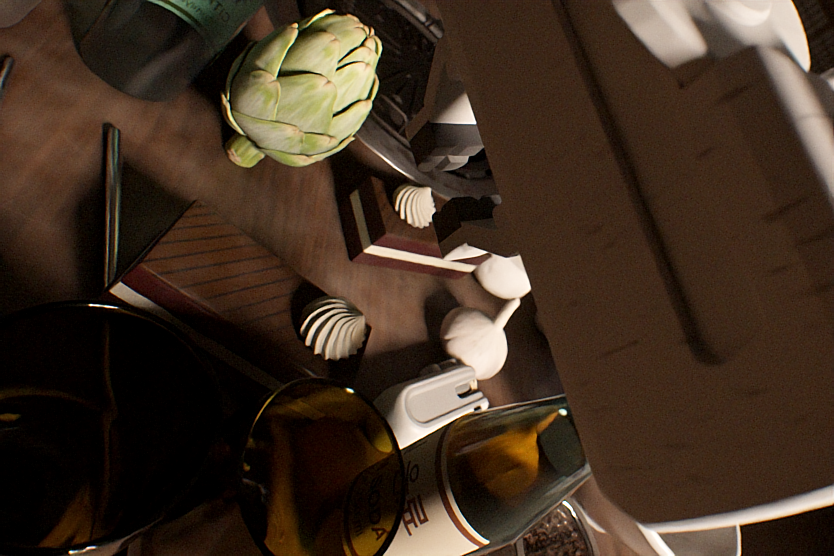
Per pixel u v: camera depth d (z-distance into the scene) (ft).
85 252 0.917
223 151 1.261
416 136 0.597
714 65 0.304
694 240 0.331
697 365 0.325
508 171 0.438
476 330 1.414
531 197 0.421
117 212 0.972
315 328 0.957
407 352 1.355
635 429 0.361
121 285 0.838
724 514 0.320
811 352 0.275
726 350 0.320
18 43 1.033
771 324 0.291
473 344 1.395
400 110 1.840
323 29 1.113
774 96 0.284
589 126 0.375
